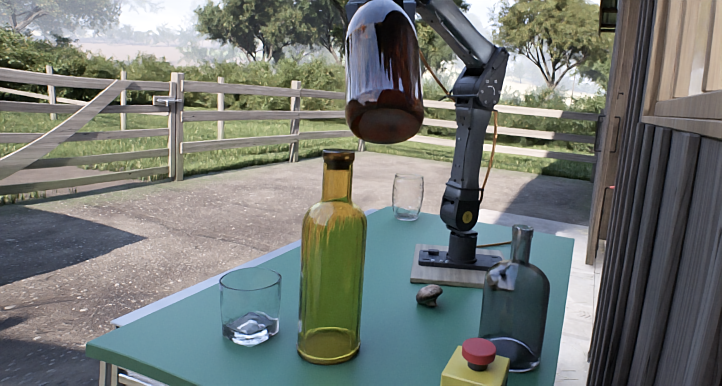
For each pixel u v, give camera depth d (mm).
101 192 4523
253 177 5990
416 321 732
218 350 597
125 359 560
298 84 7286
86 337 2035
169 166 5231
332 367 590
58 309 2263
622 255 1353
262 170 6530
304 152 8274
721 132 455
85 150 6682
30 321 2170
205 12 32795
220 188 5214
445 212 944
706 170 518
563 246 1205
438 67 35188
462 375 509
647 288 836
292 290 804
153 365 545
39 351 1952
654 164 841
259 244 3508
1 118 9536
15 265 2755
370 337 672
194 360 567
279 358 597
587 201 6346
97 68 15730
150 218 3863
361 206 4946
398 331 696
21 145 6473
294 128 7366
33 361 1895
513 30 26064
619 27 3331
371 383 564
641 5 1933
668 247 590
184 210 4210
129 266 2837
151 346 584
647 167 1064
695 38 987
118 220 3710
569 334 2520
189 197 4690
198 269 2929
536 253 1126
